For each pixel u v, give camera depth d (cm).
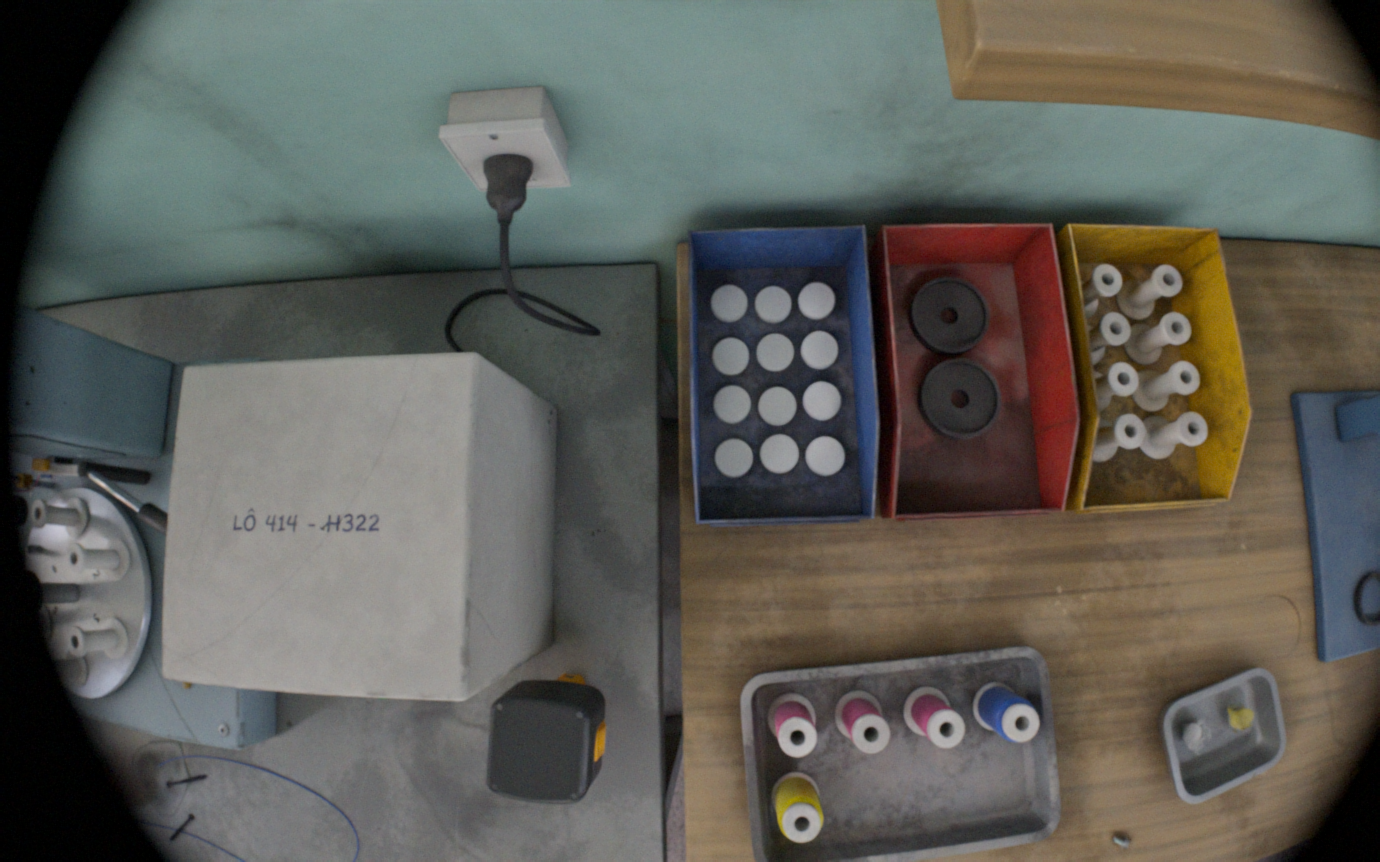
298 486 42.7
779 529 57.7
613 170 50.9
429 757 58.5
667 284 75.3
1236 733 52.0
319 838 56.8
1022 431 58.8
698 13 34.9
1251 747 52.8
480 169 43.6
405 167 48.7
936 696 53.9
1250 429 59.0
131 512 57.4
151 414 56.8
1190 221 60.4
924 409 57.8
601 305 67.1
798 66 39.6
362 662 40.4
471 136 39.7
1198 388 57.6
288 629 40.8
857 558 57.1
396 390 44.0
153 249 58.2
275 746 58.5
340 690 40.1
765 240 55.9
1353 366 60.2
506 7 33.6
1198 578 56.4
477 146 40.9
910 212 59.3
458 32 35.2
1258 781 52.4
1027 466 58.2
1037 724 48.5
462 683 40.2
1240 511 57.5
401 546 41.9
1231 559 56.6
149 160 43.4
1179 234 55.1
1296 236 62.7
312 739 58.7
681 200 56.1
